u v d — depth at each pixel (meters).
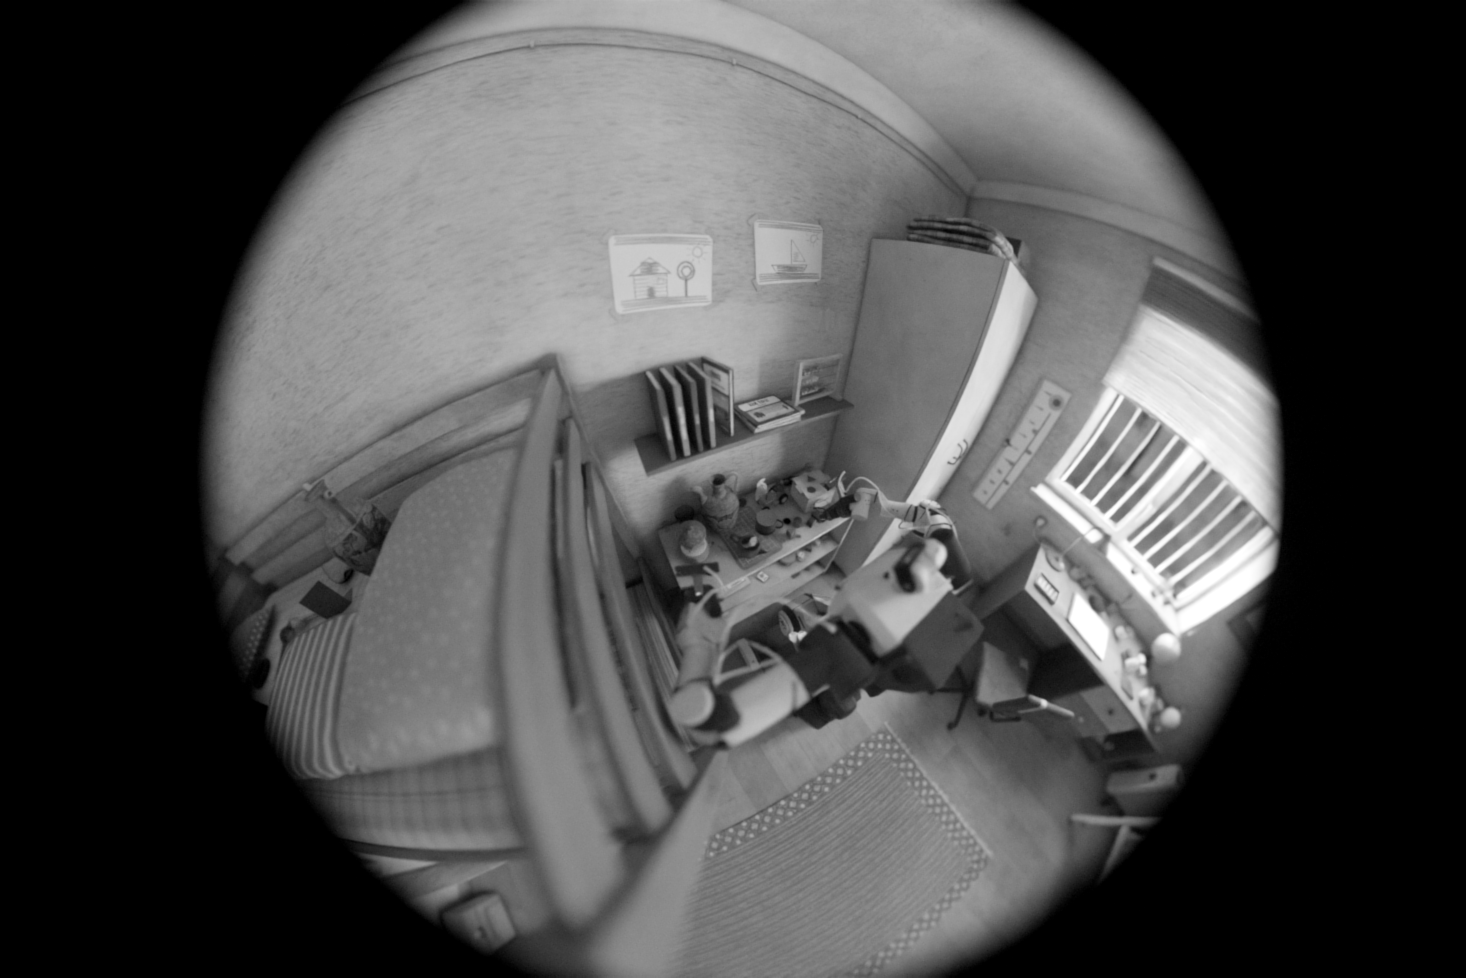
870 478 1.314
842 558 1.763
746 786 0.838
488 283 0.382
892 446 1.121
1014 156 0.343
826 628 0.443
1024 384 1.008
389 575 0.215
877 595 0.483
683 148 0.385
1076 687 0.558
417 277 0.265
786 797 0.785
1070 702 0.545
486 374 0.499
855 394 1.218
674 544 1.152
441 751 0.104
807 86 0.318
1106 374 0.560
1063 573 0.868
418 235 0.214
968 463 1.509
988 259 0.472
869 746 0.937
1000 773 0.601
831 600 0.597
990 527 1.441
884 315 0.904
